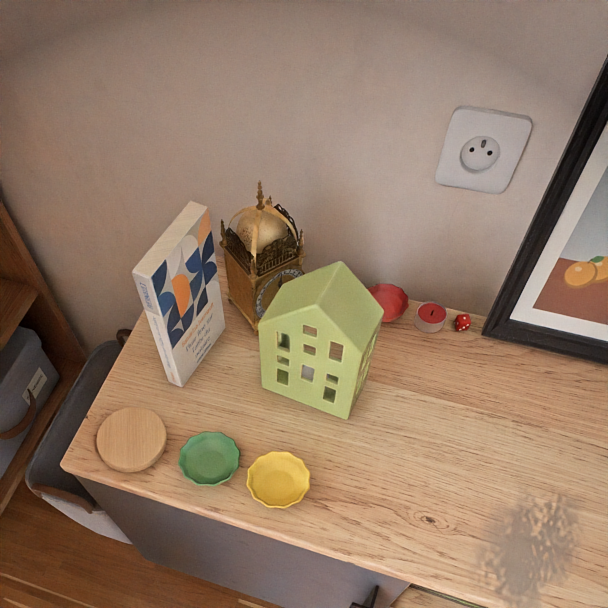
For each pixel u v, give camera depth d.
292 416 0.643
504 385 0.645
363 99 0.552
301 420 0.640
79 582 1.147
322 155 0.621
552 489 0.591
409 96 0.535
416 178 0.607
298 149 0.624
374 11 0.484
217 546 0.738
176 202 0.755
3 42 0.630
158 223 0.802
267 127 0.613
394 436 0.625
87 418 0.656
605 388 0.636
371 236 0.696
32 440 1.105
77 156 0.742
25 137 0.743
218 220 0.758
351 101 0.558
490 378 0.650
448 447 0.617
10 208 0.884
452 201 0.617
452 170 0.577
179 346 0.612
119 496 0.680
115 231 0.848
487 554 0.566
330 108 0.571
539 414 0.627
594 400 0.631
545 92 0.494
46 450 0.996
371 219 0.673
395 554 0.571
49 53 0.623
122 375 0.678
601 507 0.580
